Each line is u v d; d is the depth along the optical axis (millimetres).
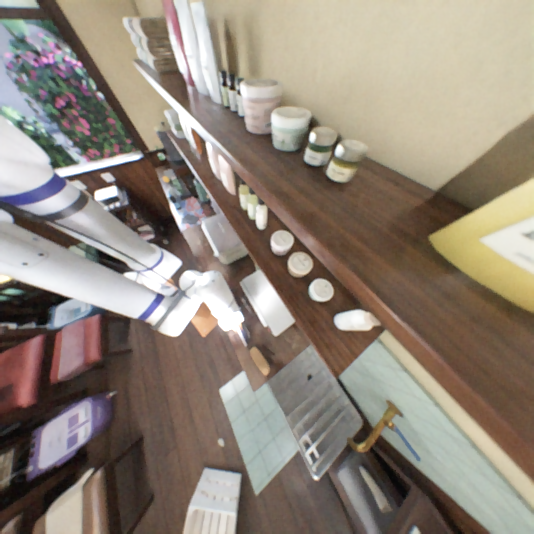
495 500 378
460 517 574
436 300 128
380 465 1026
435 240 158
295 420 1094
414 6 164
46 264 295
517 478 316
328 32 235
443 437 431
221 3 387
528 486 304
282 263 541
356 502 954
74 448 1028
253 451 1145
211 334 1572
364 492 975
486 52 144
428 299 129
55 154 1960
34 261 285
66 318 1556
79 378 1369
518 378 100
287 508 1015
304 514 1003
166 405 1279
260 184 219
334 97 270
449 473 487
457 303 127
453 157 190
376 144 250
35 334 1202
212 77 384
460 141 180
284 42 299
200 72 435
